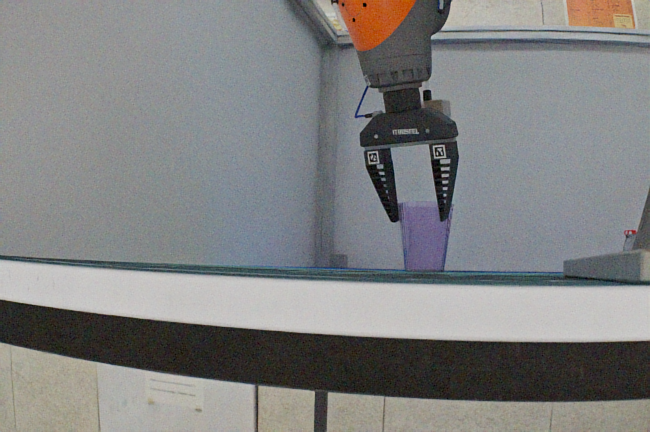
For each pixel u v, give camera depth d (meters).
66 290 0.312
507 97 1.544
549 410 1.548
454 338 0.260
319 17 1.465
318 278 0.307
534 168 1.510
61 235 0.623
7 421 2.007
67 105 0.627
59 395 1.945
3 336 0.334
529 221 1.501
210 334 0.298
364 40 0.801
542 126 1.515
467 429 1.599
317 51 1.592
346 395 1.694
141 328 0.309
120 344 0.311
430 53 0.820
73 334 0.320
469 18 2.031
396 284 0.269
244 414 1.752
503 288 0.257
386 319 0.268
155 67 0.812
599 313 0.245
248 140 1.150
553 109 1.511
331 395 1.704
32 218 0.575
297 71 1.431
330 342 0.283
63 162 0.625
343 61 1.665
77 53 0.637
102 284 0.306
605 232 1.449
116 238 0.731
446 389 0.268
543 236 1.489
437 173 0.832
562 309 0.249
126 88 0.744
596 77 1.489
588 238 1.459
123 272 0.303
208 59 0.973
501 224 1.518
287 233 1.377
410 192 1.584
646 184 1.432
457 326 0.260
